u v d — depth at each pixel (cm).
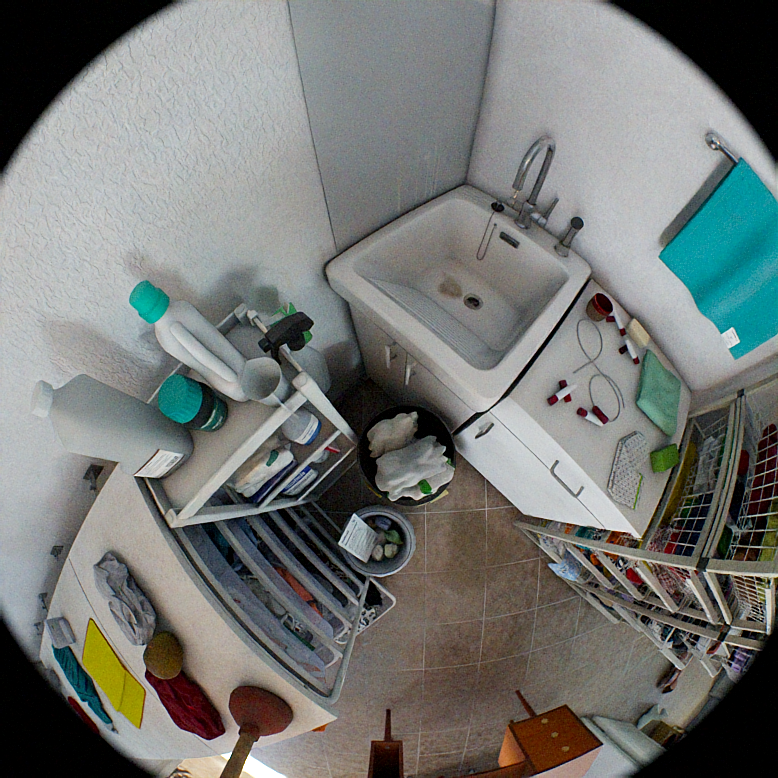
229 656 25.8
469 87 40.0
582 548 81.3
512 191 67.8
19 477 17.9
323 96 27.5
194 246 35.1
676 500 50.4
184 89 12.9
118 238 22.5
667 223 36.4
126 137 12.5
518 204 64.5
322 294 73.6
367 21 15.6
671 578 41.0
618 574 58.1
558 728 45.8
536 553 120.2
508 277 84.7
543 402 56.8
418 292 88.7
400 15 15.7
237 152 27.7
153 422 31.8
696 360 50.6
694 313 44.0
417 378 88.0
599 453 52.8
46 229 10.7
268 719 18.4
